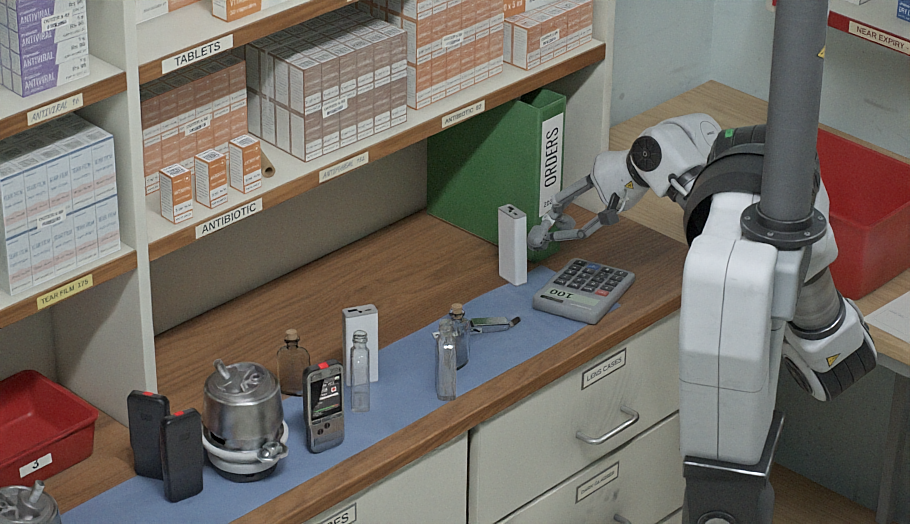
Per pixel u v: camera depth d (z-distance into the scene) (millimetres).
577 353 3067
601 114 3339
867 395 3926
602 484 3248
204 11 2762
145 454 2756
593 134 3365
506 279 3231
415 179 3386
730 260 2227
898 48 3418
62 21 2536
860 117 3735
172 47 2666
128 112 2629
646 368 3231
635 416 3193
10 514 2492
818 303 2656
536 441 3084
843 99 3748
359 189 3298
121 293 2772
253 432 2728
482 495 3032
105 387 2878
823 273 2614
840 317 2699
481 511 3043
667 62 3832
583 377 3115
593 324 3134
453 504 2988
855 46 3693
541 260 3289
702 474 2391
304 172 2905
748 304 2227
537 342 3087
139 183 2680
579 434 3151
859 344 2748
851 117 3749
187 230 2768
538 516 3153
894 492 3868
